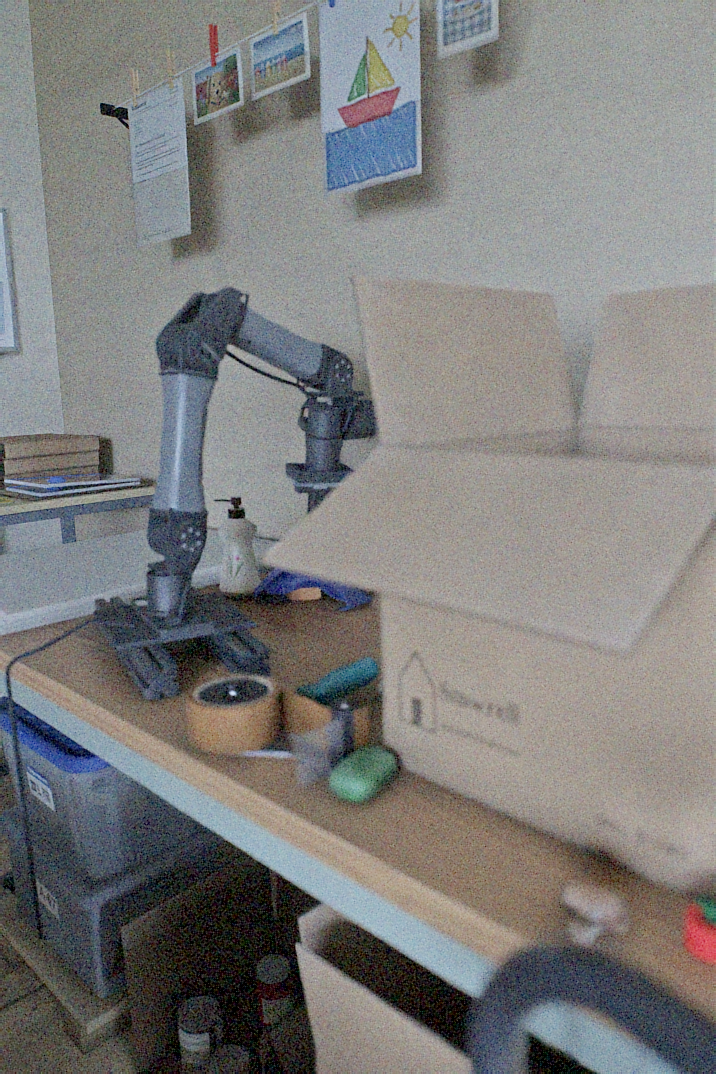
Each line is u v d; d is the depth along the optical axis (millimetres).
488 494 587
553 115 1170
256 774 765
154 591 1099
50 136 2247
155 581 1095
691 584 529
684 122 1041
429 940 662
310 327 1609
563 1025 574
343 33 1235
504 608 481
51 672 1054
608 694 589
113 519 2321
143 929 1316
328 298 1560
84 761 1312
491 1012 304
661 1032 236
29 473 2048
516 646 645
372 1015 770
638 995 246
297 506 1724
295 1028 1088
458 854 627
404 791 726
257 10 1575
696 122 1030
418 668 730
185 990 1391
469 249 1312
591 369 946
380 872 618
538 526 530
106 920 1385
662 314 892
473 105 1263
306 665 1057
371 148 1233
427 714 731
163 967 1351
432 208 1351
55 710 1153
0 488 2031
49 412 2420
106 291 2153
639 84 1074
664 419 870
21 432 2367
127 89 1939
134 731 878
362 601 1315
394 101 1188
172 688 960
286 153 1580
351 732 780
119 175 2022
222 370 1838
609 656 583
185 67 1765
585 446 943
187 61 1757
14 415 2346
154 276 1978
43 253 2349
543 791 646
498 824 667
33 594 1325
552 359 924
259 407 1763
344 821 679
